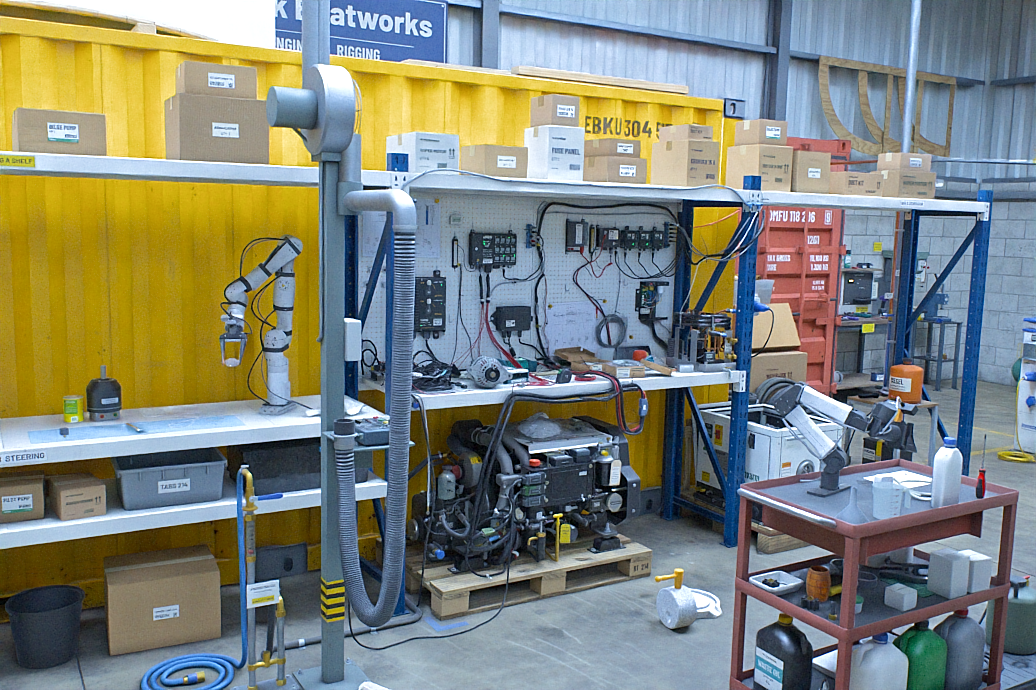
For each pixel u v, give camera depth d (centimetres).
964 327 1161.5
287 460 397.6
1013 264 1109.3
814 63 1003.2
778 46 960.6
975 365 628.1
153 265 424.8
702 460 570.7
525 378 465.1
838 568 343.2
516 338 513.5
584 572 487.5
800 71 997.5
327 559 356.2
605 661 389.0
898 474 357.4
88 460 422.1
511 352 510.5
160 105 415.9
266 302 454.1
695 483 585.8
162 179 407.6
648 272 554.1
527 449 466.7
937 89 1112.9
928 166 586.0
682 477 604.7
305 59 342.3
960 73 1126.3
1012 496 325.6
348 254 458.5
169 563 404.8
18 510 354.0
